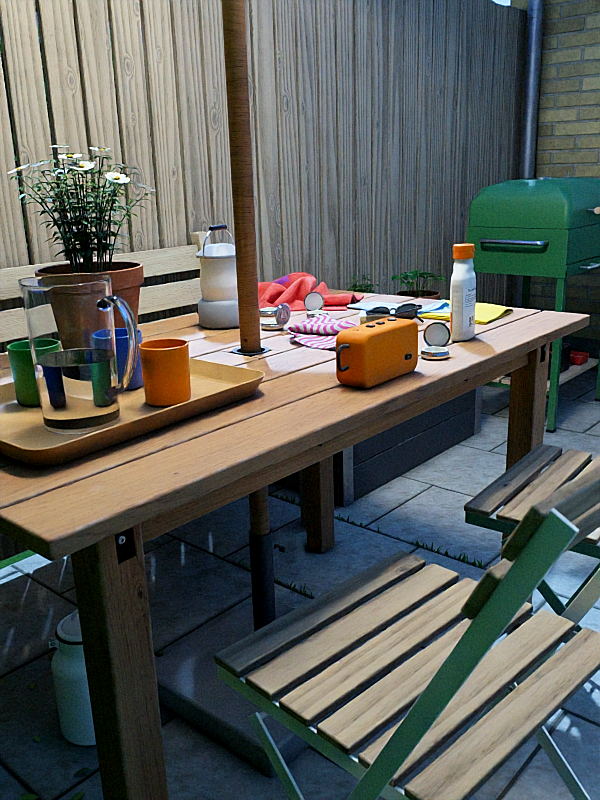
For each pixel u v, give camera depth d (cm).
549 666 88.2
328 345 141.0
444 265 353.0
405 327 117.7
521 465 146.5
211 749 143.9
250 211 131.3
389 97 299.8
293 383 118.0
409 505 244.1
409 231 326.5
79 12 195.7
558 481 138.7
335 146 280.4
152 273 220.2
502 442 296.4
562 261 283.9
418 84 313.5
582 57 360.5
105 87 205.0
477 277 378.7
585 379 376.3
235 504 249.1
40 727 151.4
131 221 219.0
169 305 224.9
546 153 382.3
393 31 294.4
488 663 89.1
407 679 86.8
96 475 84.4
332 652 92.0
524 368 160.1
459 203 353.5
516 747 76.7
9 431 98.4
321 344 141.8
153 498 78.4
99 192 130.4
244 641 94.7
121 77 208.2
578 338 394.9
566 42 363.4
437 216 341.2
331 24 267.5
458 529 227.0
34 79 189.8
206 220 239.9
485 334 146.8
